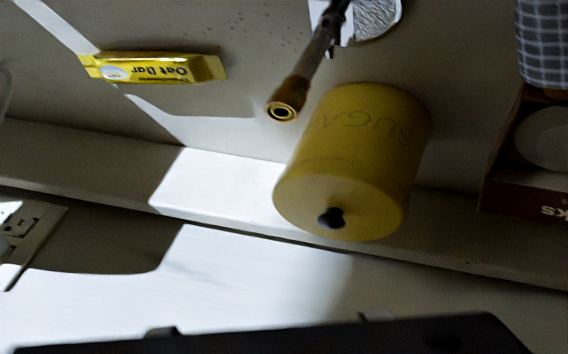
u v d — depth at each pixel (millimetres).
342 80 571
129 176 665
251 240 651
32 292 609
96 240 651
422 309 596
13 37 628
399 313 593
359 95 551
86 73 643
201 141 684
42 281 618
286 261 633
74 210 679
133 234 657
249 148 674
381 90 554
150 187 654
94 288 612
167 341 141
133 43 596
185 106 647
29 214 668
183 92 631
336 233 544
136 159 682
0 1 594
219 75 589
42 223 660
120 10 568
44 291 610
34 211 671
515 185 574
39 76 664
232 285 614
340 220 504
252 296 606
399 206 497
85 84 657
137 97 653
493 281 617
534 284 591
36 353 140
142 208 650
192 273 624
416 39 518
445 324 139
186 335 144
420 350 127
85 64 620
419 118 555
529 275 583
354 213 514
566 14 396
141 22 574
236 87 609
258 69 584
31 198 690
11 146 696
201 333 144
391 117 535
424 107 567
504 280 617
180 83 595
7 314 593
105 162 679
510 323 585
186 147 695
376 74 556
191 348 136
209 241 650
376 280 618
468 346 127
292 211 534
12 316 591
